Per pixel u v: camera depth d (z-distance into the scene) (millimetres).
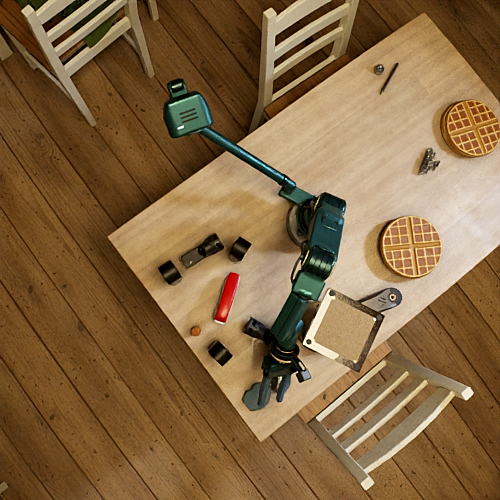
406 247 1383
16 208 2108
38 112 2167
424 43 1504
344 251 1406
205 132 1124
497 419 2122
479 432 2110
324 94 1461
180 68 2232
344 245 1408
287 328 1063
